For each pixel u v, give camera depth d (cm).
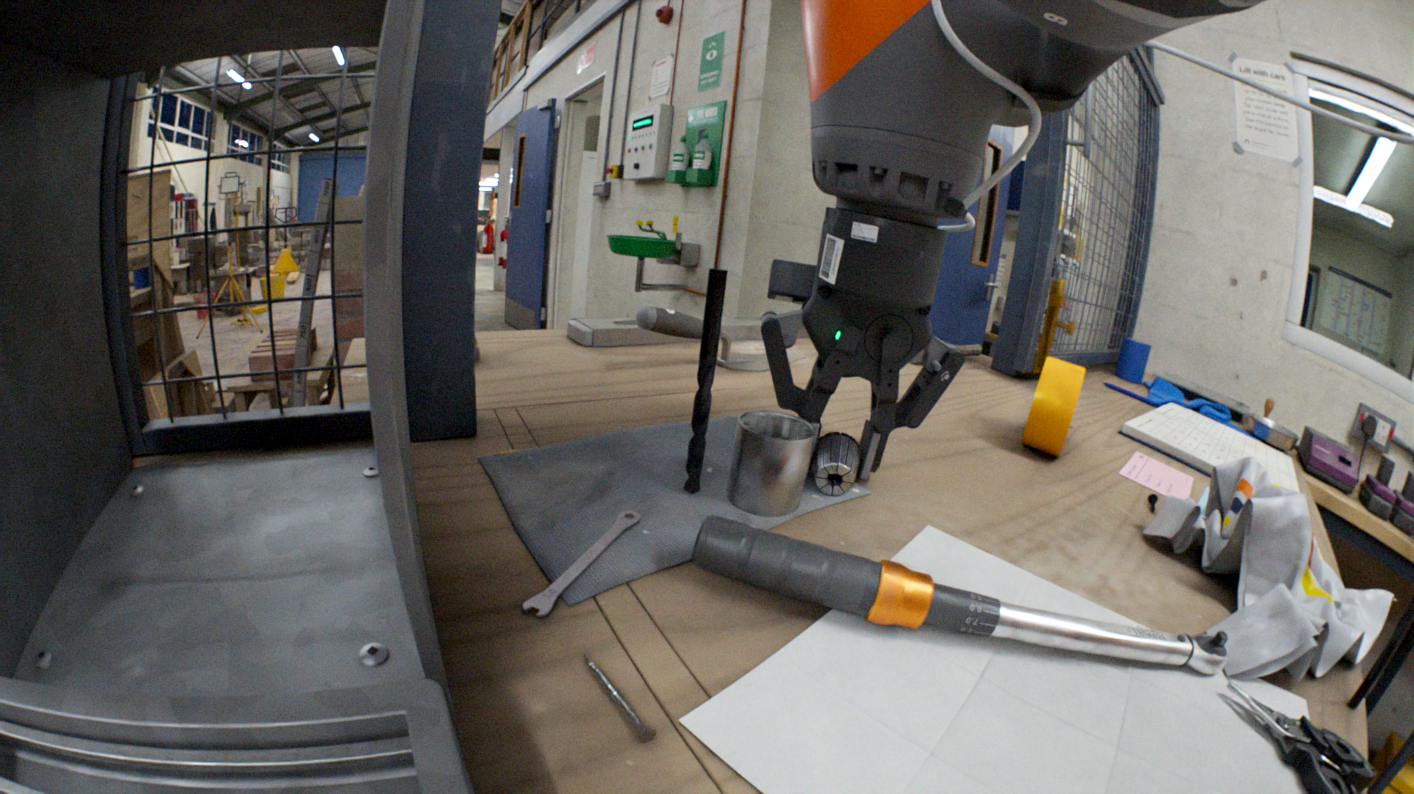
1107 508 32.3
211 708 8.4
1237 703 11.6
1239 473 24.8
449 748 10.2
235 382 152.6
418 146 26.7
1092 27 9.2
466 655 17.1
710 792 12.9
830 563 20.7
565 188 386.6
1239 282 80.7
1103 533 28.6
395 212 12.1
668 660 18.4
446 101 26.5
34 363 11.0
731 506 29.9
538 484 29.9
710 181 194.6
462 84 26.6
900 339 28.9
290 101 1299.0
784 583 20.9
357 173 2228.7
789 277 36.7
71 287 14.1
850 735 15.0
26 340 10.2
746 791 13.0
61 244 12.5
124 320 20.6
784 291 36.7
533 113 390.2
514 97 522.1
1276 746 7.9
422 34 24.1
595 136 518.2
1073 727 13.8
